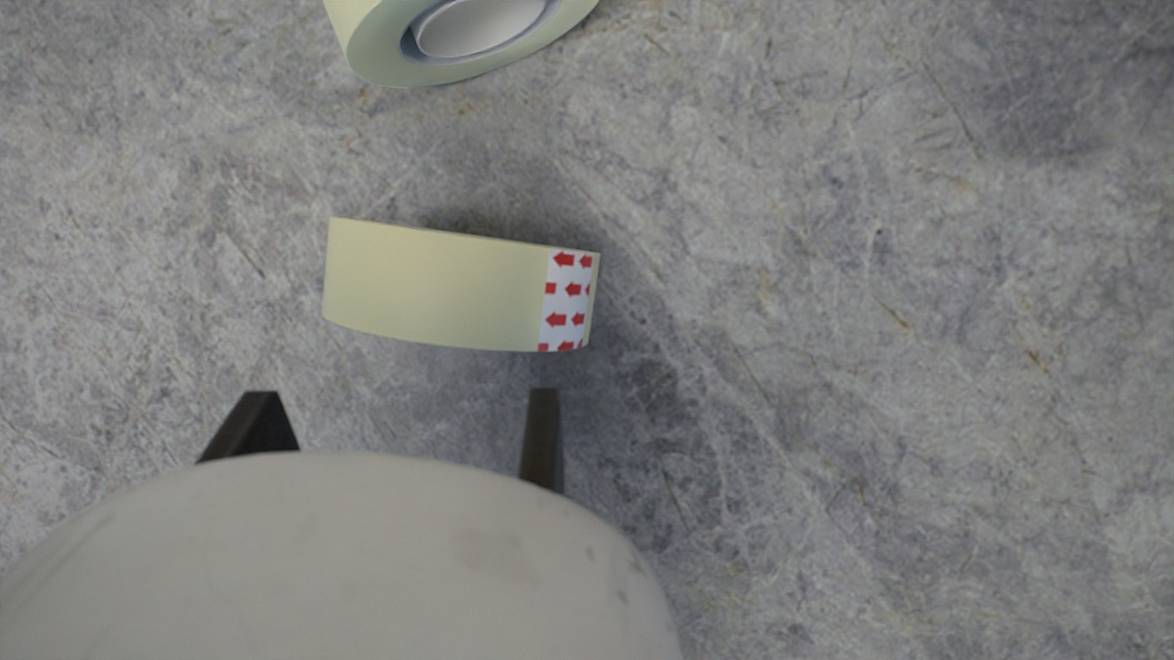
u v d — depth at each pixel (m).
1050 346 0.158
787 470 0.166
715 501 0.169
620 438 0.168
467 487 0.063
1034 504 0.163
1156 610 0.165
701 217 0.160
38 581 0.054
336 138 0.163
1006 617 0.168
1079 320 0.157
